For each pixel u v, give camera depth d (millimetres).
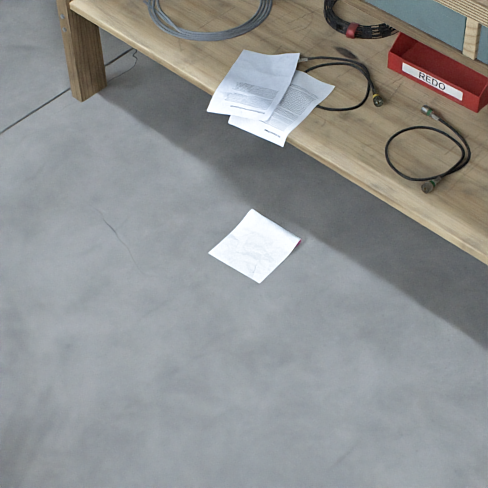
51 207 2914
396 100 2674
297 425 2481
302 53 2791
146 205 2911
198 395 2537
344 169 2533
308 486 2384
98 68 3145
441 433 2459
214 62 2777
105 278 2759
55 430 2487
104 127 3100
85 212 2900
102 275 2766
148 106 3150
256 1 2927
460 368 2566
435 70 2733
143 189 2947
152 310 2693
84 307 2704
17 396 2546
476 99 2615
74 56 3056
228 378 2564
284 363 2587
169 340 2636
